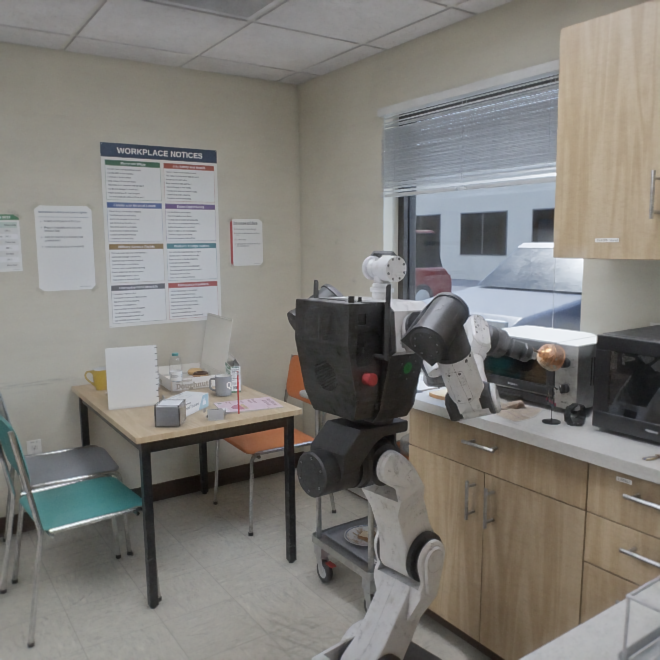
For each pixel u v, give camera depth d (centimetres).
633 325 225.9
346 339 147.6
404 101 306.2
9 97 305.3
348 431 159.9
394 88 320.3
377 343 154.0
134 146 341.3
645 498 164.5
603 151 195.5
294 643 236.4
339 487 157.3
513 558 203.5
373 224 343.5
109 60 329.4
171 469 373.6
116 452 354.0
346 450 155.7
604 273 233.5
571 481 183.0
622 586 172.0
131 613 256.1
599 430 192.0
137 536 324.2
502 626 209.7
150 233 351.4
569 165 205.7
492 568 211.4
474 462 214.4
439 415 223.0
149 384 291.8
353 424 163.6
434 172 298.2
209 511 354.3
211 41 304.3
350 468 156.8
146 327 356.1
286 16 271.4
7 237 311.5
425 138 299.5
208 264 372.7
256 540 319.3
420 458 237.1
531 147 250.6
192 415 276.3
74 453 322.1
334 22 279.4
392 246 341.4
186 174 359.3
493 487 208.2
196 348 374.3
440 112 292.3
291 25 282.8
